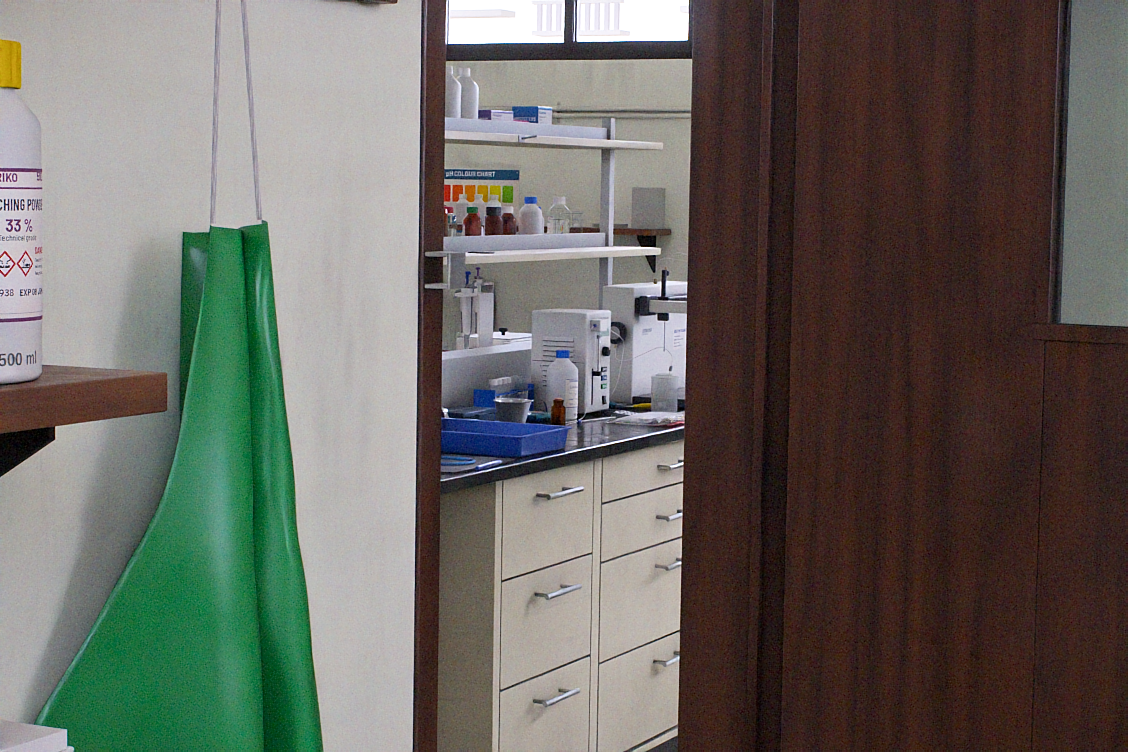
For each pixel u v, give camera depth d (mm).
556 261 8777
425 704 2082
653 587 5749
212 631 1642
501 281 8885
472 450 5115
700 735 3003
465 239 5966
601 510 5455
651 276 8610
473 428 5381
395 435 2017
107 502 1655
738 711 2978
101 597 1655
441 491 4687
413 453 2047
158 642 1625
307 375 1884
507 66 8812
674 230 8557
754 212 2922
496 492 4968
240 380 1673
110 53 1631
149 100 1675
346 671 1964
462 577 5015
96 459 1641
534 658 5174
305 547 1895
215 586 1644
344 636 1958
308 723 1710
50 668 1607
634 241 8630
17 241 1185
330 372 1916
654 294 6391
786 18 2886
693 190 2956
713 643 2987
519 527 5074
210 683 1640
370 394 1975
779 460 2930
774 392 2927
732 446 2957
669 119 8535
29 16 1551
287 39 1832
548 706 5251
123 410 1250
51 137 1578
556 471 5225
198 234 1721
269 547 1701
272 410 1698
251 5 1785
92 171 1620
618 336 6272
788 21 2885
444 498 5021
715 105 2935
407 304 2024
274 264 1832
